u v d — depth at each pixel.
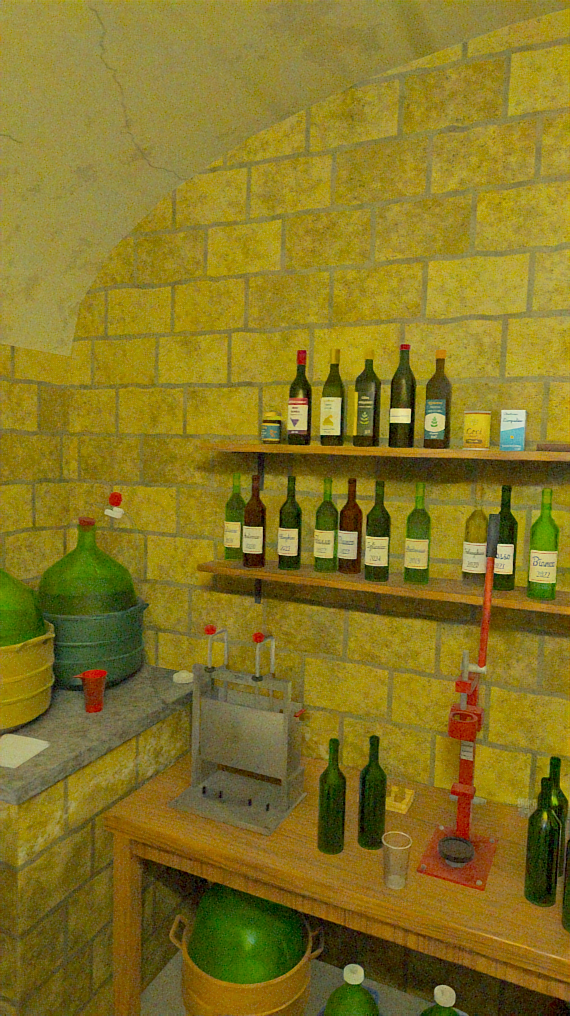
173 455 2.526
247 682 2.006
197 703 2.099
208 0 1.685
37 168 2.059
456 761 2.155
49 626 2.137
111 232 2.489
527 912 1.598
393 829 1.934
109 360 2.619
